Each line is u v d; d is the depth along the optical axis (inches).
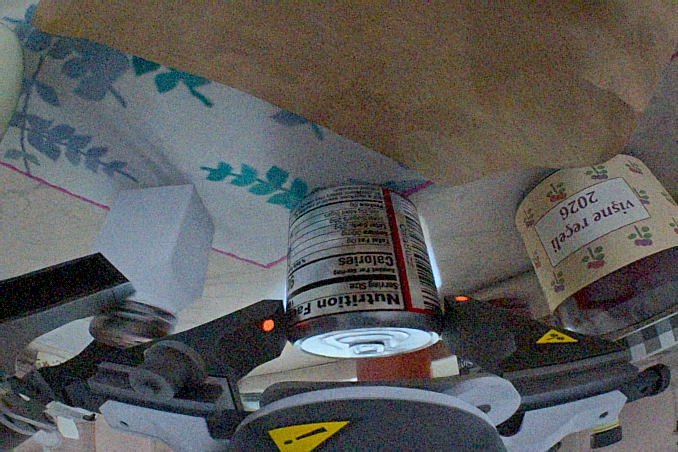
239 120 5.89
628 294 4.70
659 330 3.96
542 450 2.28
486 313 5.19
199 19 3.88
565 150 4.04
